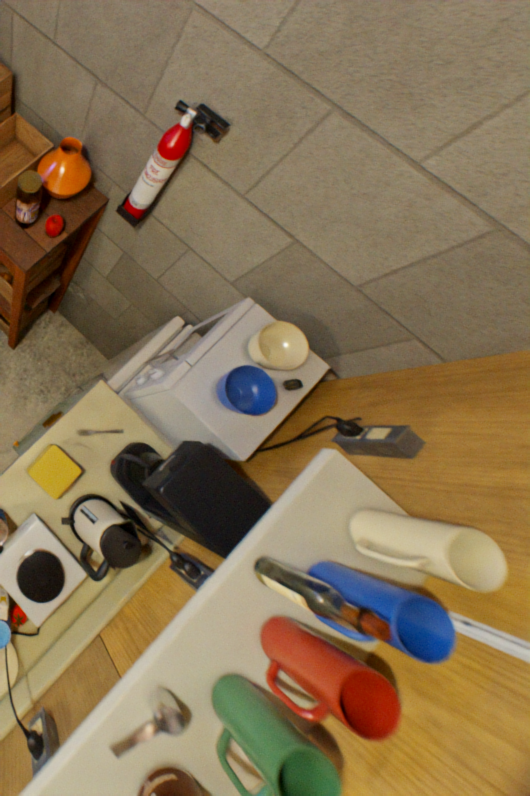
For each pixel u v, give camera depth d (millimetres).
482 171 460
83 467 924
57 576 803
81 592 863
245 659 396
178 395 761
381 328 697
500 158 442
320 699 323
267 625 396
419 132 478
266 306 871
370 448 596
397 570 415
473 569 345
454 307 584
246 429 746
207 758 377
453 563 360
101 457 930
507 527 397
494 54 395
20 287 1105
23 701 754
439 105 449
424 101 456
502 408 507
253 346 733
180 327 1075
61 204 1019
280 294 817
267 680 364
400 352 702
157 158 741
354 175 563
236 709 352
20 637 843
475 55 404
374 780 324
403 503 504
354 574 373
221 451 782
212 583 420
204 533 595
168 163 736
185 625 403
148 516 899
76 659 757
